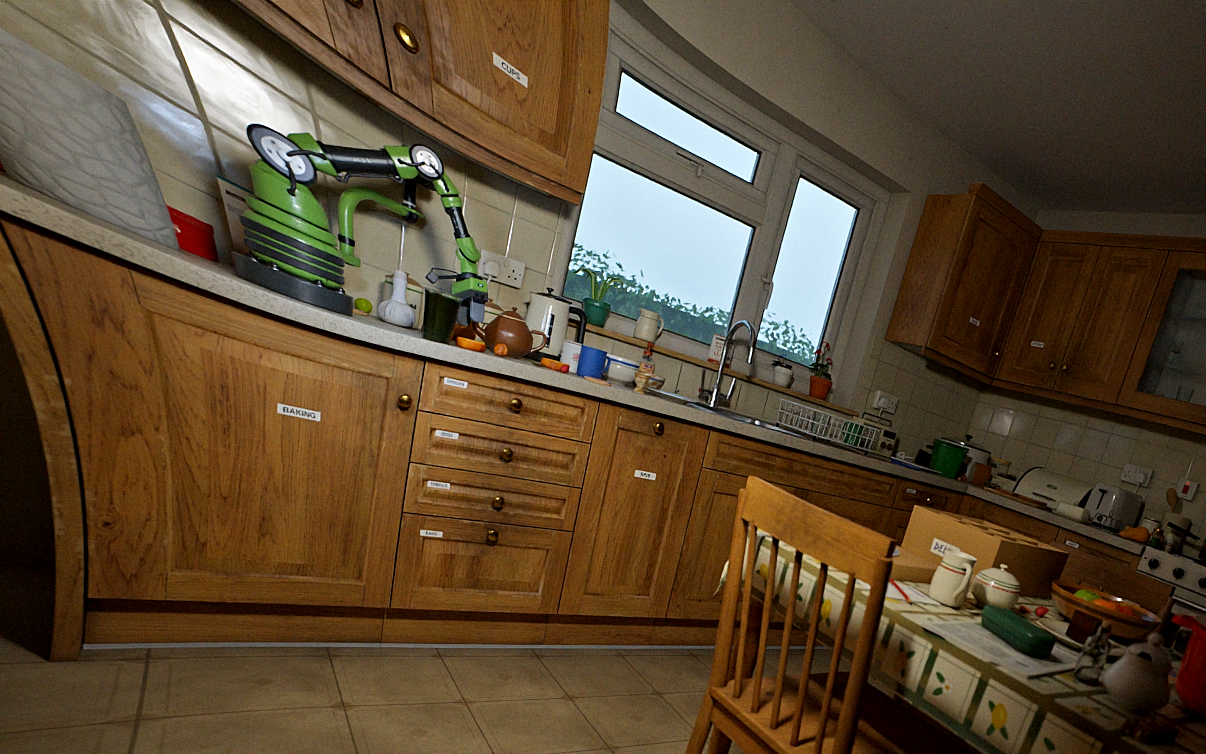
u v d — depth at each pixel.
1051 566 1.762
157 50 1.899
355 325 1.669
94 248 1.515
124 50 1.886
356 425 1.779
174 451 1.625
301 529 1.789
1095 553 2.961
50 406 1.545
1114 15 2.211
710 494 2.543
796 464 2.743
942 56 2.630
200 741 1.496
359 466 1.818
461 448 1.970
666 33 2.460
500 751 1.780
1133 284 3.147
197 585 1.719
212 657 1.787
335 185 2.043
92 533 1.621
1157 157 2.860
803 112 2.811
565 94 2.027
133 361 1.558
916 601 1.303
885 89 2.999
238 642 1.856
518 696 2.069
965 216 3.178
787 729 1.326
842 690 1.602
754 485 1.270
